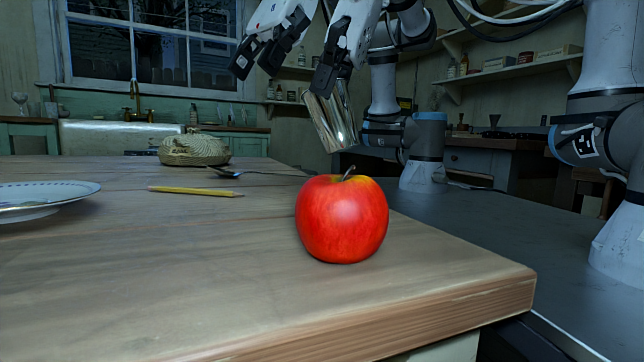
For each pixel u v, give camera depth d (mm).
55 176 478
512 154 1292
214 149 667
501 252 367
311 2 424
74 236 230
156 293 156
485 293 184
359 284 175
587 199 1565
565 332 217
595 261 331
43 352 113
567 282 295
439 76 2497
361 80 3195
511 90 1928
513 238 422
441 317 171
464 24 459
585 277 308
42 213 269
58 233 238
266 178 552
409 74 2849
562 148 429
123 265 185
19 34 2062
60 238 225
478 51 2145
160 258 198
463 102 2279
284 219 299
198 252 209
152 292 157
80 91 2237
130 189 408
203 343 122
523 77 1855
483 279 189
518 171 1329
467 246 244
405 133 758
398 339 160
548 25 1715
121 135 1914
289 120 2947
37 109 1906
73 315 136
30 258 188
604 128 353
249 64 465
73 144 1822
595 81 379
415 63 2767
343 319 144
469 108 2230
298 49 2864
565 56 1451
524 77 1849
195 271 182
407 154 1953
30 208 236
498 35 2000
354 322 146
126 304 146
